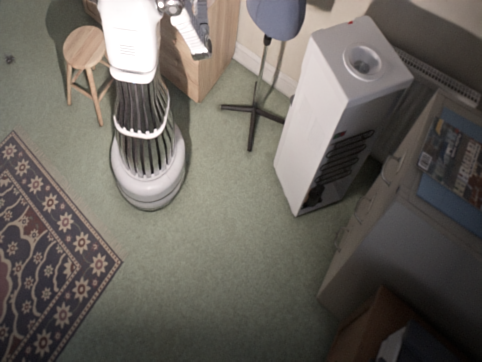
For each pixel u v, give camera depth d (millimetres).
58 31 3191
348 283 1701
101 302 2078
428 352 1178
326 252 2131
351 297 1745
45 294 2113
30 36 3183
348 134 1760
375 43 1631
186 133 2594
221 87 2774
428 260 1268
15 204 2404
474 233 1159
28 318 2056
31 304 2091
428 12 1737
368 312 1492
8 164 2557
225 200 2329
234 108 2613
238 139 2542
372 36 1652
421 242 1248
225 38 2568
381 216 1331
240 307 2017
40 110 2779
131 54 1630
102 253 2208
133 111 1864
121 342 1971
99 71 2933
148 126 1887
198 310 2024
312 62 1702
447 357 1168
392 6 1841
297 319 1970
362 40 1644
